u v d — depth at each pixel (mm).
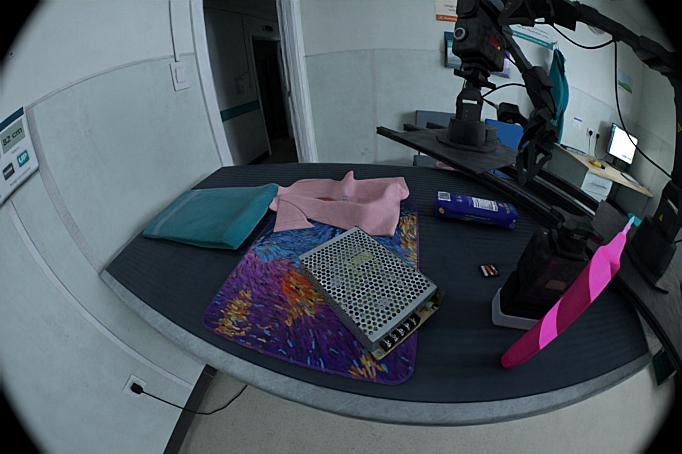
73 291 267
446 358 191
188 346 216
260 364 202
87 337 281
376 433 624
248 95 2599
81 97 219
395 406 163
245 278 301
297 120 1656
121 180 431
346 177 484
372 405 167
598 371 101
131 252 371
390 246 333
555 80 866
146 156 508
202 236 365
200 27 513
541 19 662
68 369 172
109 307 386
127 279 302
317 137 1891
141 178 505
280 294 276
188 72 570
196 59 576
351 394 178
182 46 492
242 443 570
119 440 218
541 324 122
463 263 294
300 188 511
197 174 751
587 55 614
